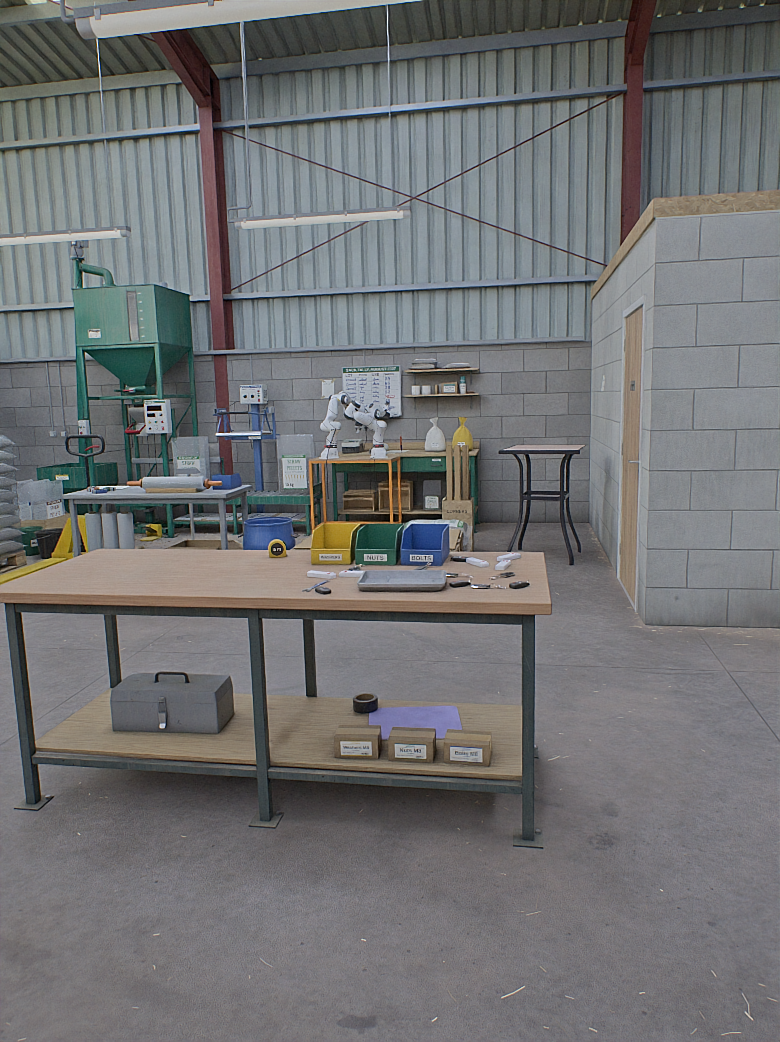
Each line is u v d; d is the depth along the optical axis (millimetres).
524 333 8835
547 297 8728
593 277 8515
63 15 2934
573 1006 1862
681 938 2083
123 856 2531
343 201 8952
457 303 8910
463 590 2536
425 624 5020
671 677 3978
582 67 8281
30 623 5290
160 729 2969
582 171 8449
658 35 8106
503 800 2816
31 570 6617
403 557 2935
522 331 8836
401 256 8935
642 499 4967
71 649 4700
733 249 4435
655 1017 1823
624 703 3663
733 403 4571
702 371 4571
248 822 2715
